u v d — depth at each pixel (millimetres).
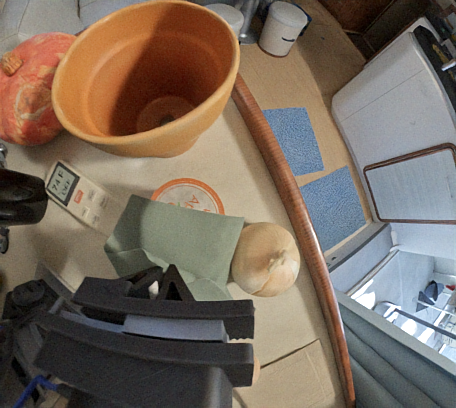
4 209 115
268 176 231
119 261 128
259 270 159
